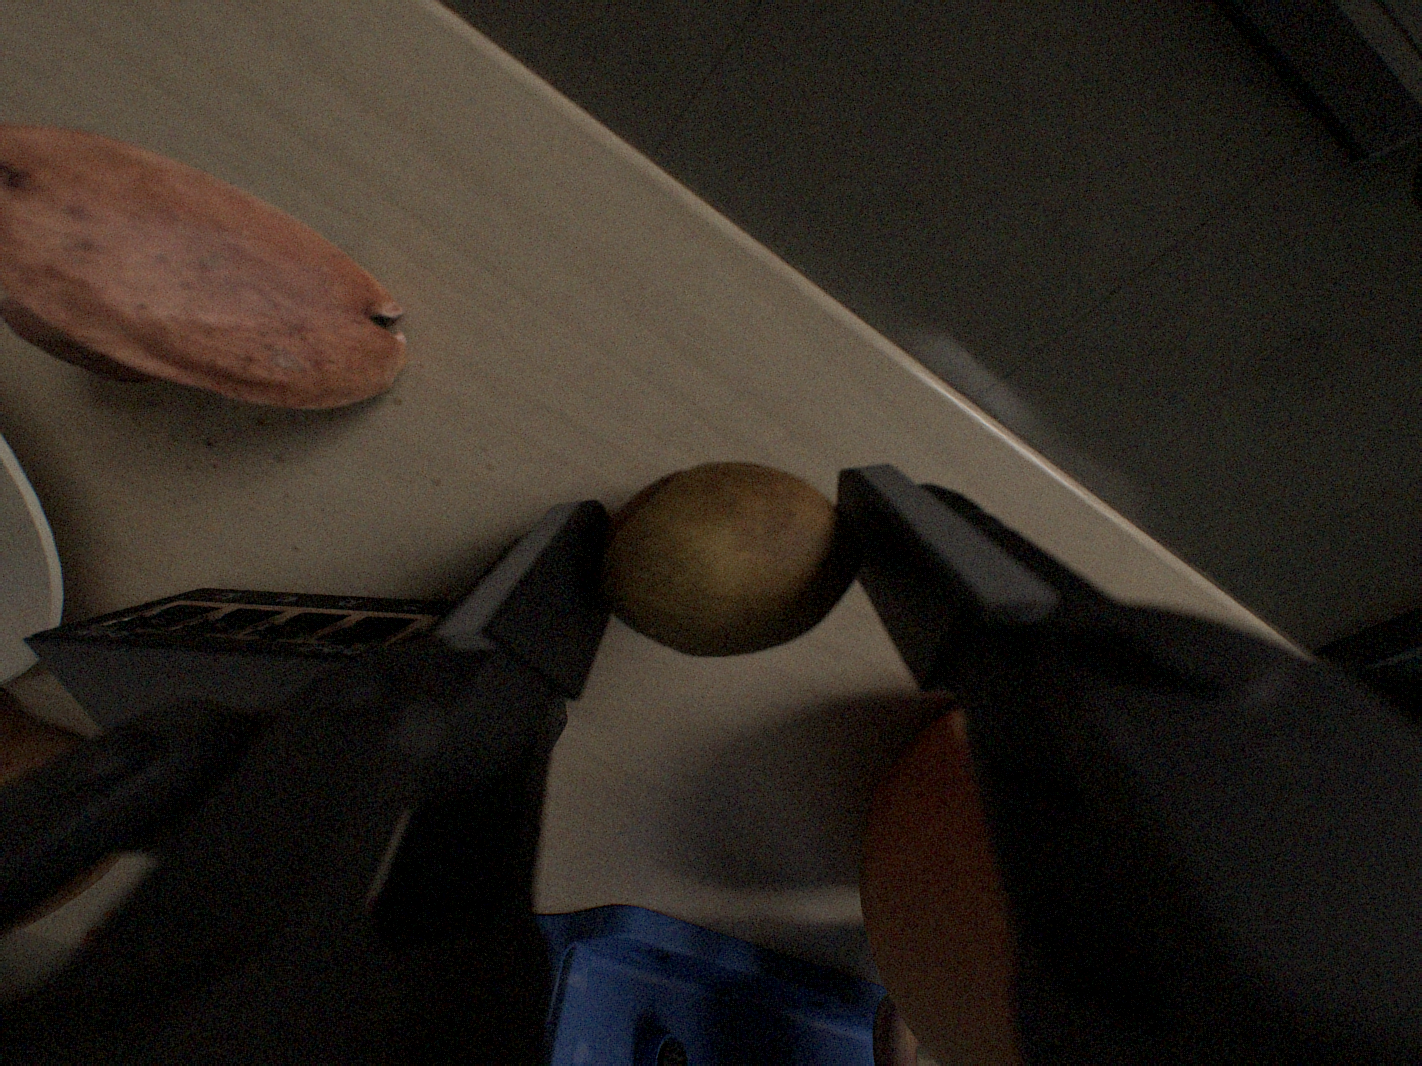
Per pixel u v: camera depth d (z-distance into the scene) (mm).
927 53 528
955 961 65
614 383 68
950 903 66
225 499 84
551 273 61
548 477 76
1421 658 740
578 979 133
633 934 137
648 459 73
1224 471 719
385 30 51
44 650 69
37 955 646
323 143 57
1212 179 557
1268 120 529
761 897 136
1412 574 771
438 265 62
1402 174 540
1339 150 535
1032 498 70
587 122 54
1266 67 509
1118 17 501
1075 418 702
